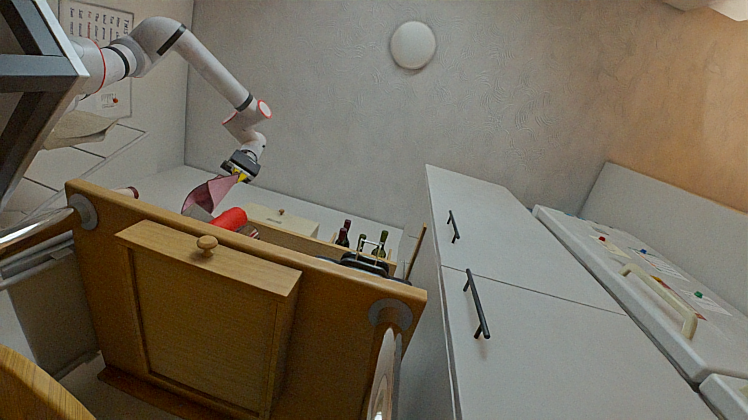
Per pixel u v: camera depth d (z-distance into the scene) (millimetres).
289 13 1747
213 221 627
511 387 386
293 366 613
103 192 539
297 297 542
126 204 528
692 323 566
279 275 488
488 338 428
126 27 1380
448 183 1387
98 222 550
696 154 1709
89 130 932
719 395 442
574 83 1684
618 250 1044
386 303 515
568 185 1901
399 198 2085
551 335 515
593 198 1849
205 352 543
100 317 662
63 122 856
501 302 578
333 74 1849
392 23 1702
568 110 1742
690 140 1686
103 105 1400
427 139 1919
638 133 1723
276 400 609
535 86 1722
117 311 640
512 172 1921
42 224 449
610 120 1725
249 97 1014
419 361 586
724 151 1671
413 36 1645
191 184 1944
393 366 402
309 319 558
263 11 1761
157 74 1703
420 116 1874
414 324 530
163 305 513
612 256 961
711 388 460
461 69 1745
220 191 890
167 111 1884
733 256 918
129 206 527
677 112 1644
